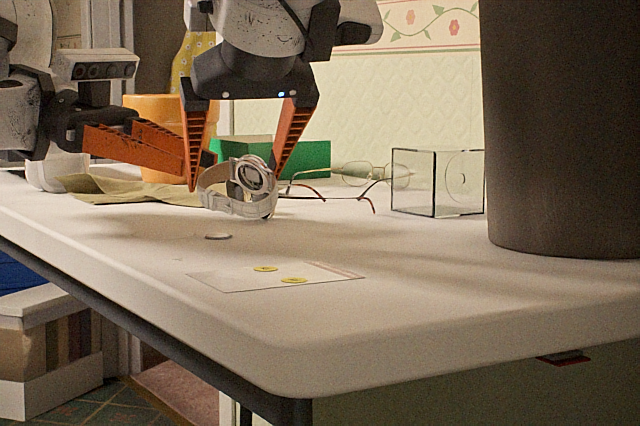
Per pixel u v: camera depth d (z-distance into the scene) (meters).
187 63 2.985
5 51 1.009
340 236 0.948
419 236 0.951
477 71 1.333
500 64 0.833
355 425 1.670
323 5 0.687
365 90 1.572
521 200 0.848
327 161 1.515
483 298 0.681
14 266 2.861
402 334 0.600
